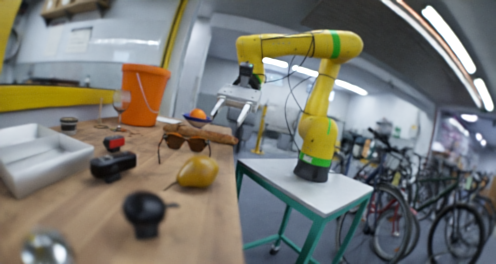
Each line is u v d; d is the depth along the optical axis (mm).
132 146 457
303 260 460
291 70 6908
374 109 6394
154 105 757
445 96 2294
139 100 688
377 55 2225
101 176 224
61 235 69
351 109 7989
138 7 1503
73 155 215
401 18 1167
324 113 836
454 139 4185
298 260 474
